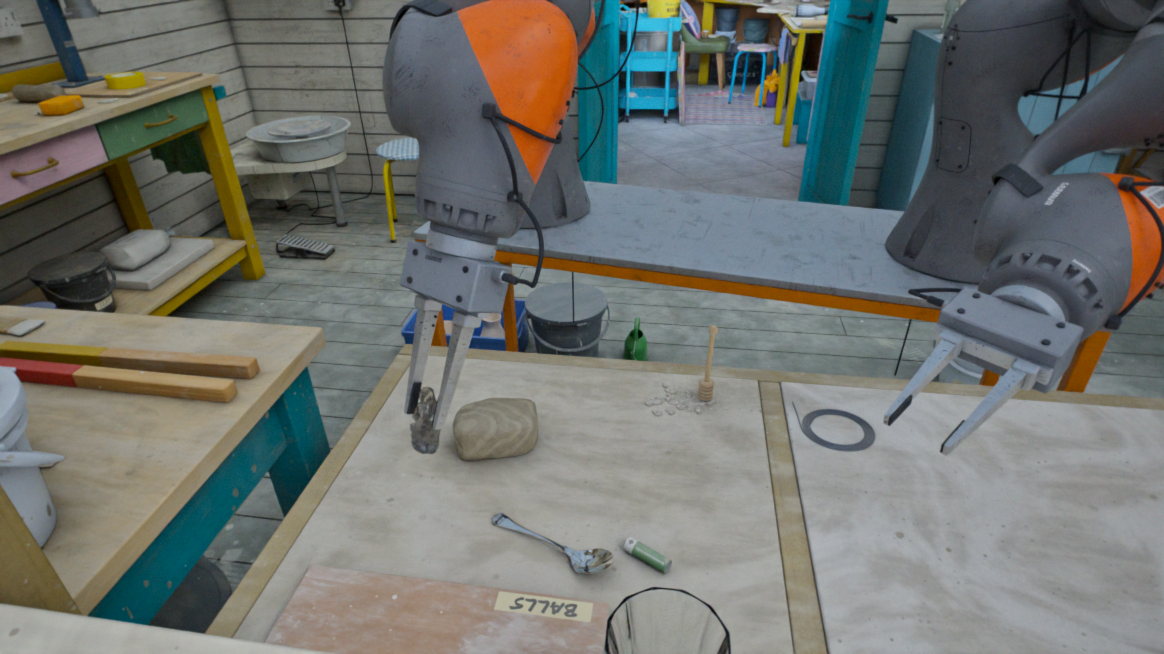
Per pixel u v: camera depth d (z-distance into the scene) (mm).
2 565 378
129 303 2454
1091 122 632
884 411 869
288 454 1000
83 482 720
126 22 2948
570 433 846
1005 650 583
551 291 2339
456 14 542
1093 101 626
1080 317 564
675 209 1406
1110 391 2188
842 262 1171
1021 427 835
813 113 3323
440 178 557
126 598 706
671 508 734
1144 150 3203
